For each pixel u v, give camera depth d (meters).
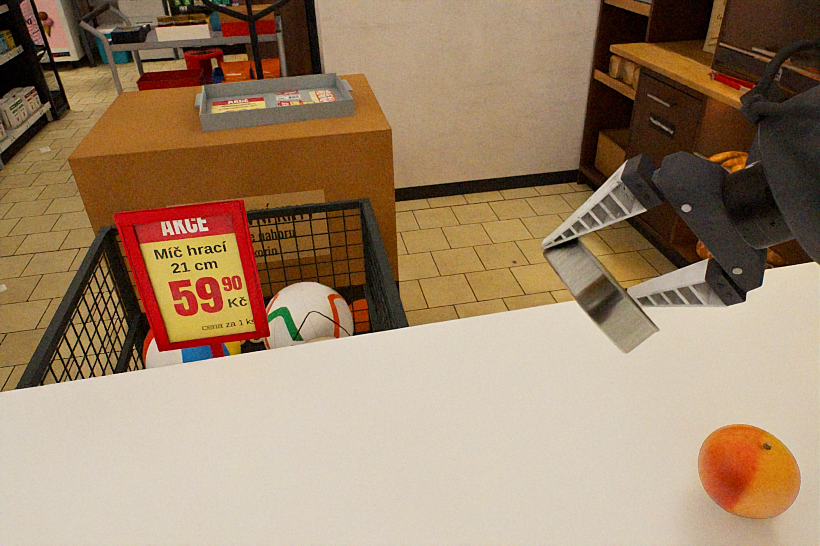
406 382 0.788
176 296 0.828
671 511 0.615
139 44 2.610
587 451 0.684
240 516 0.623
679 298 0.429
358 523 0.613
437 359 0.826
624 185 0.392
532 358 0.823
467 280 2.563
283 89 1.807
